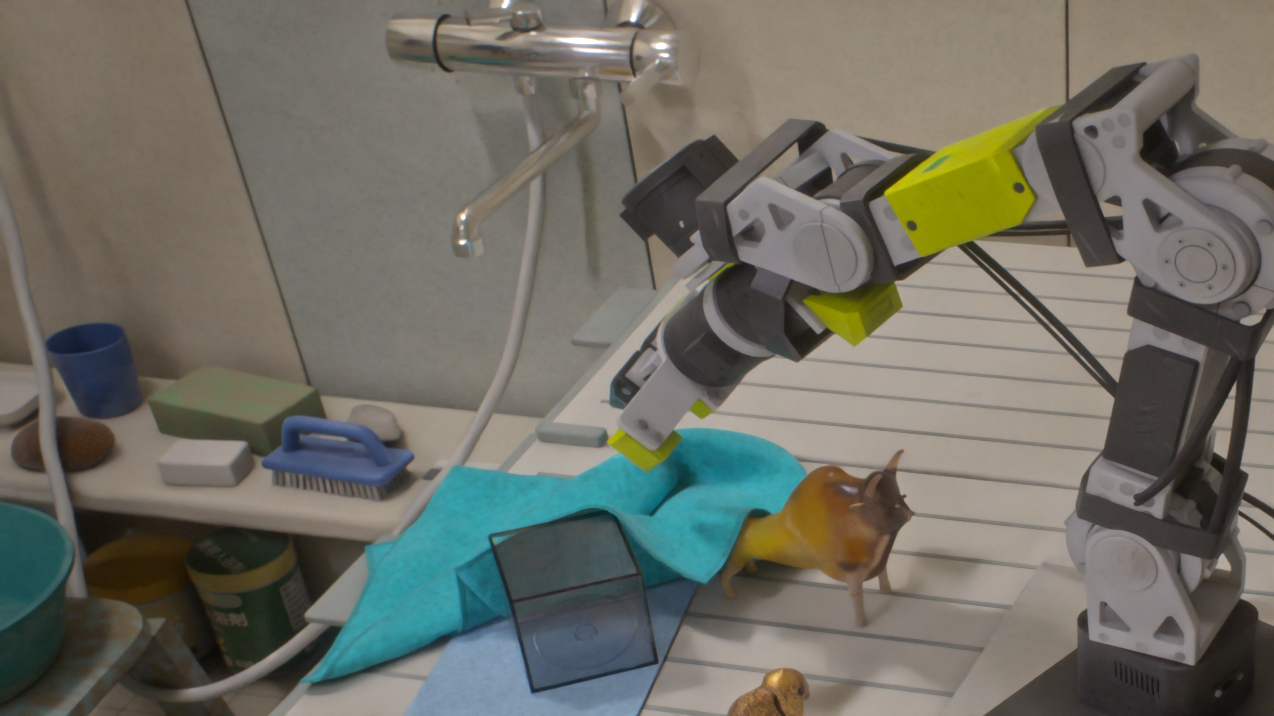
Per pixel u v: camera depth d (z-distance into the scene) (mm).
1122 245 874
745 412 1418
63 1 1771
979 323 1529
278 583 1994
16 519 1725
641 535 1167
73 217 1925
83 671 1671
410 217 1825
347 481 1792
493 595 1176
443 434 1904
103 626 1726
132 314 1986
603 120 1707
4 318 2032
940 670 1144
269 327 1952
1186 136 907
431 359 1927
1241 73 1537
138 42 1778
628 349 1509
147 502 1830
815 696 1127
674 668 1154
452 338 1903
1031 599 1174
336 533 1795
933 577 1227
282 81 1766
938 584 1221
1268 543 1249
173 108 1814
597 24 1651
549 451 1378
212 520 1824
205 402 1884
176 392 1903
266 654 2028
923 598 1207
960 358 1480
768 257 969
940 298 1569
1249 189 847
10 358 2066
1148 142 904
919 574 1231
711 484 1325
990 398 1425
